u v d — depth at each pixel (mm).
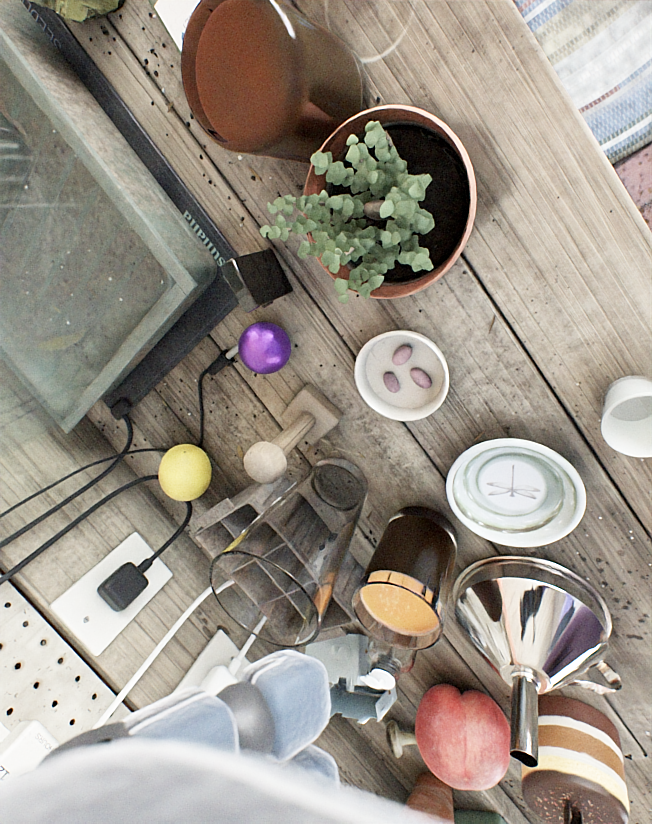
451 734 406
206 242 349
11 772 328
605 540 327
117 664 436
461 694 472
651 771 451
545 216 253
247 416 419
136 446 513
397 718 543
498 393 311
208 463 445
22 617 408
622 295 255
